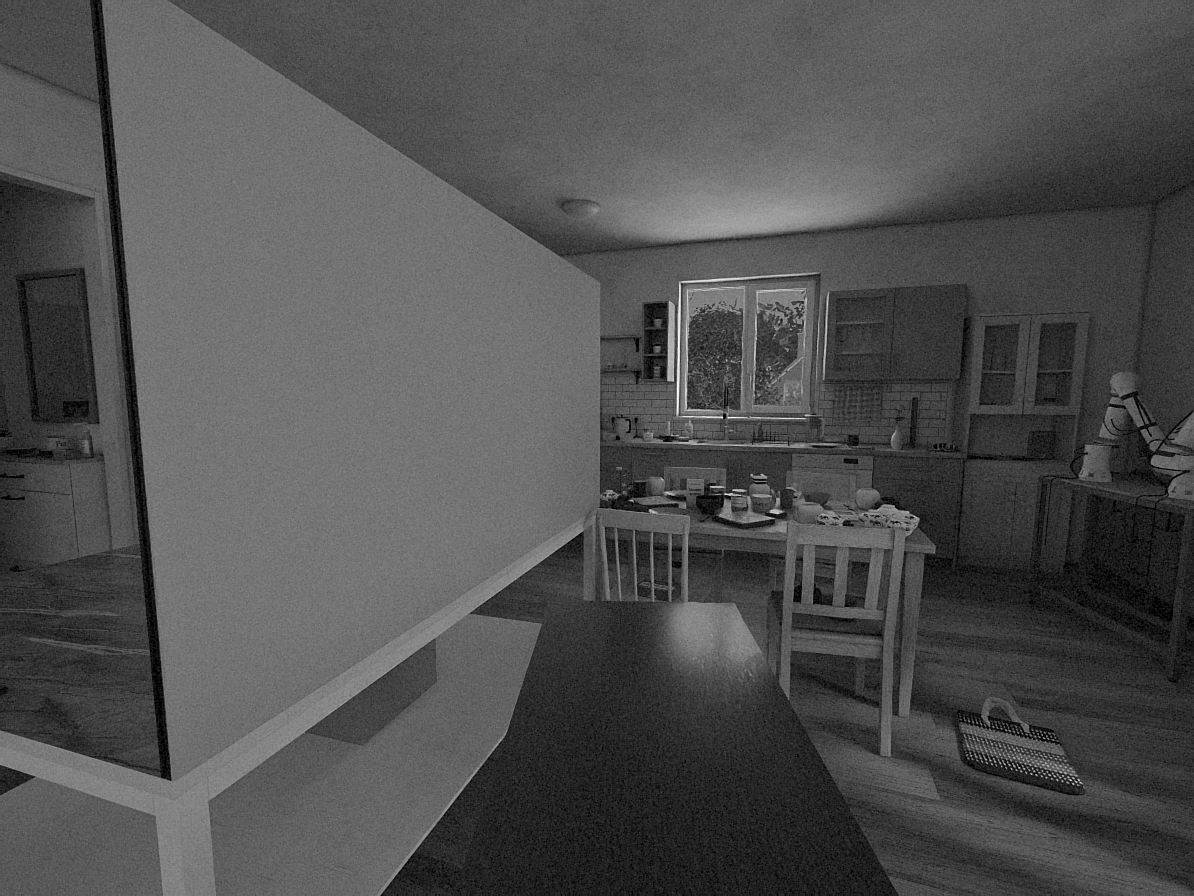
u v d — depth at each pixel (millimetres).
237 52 775
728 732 939
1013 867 1572
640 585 2443
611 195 3931
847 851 695
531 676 1124
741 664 1176
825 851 695
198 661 753
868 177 3595
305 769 1629
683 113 2783
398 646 1175
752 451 4603
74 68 2409
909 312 4343
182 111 707
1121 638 3057
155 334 685
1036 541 3502
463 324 1363
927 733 2194
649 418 5478
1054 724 2256
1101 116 2803
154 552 694
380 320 1076
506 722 1864
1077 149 3180
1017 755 2033
